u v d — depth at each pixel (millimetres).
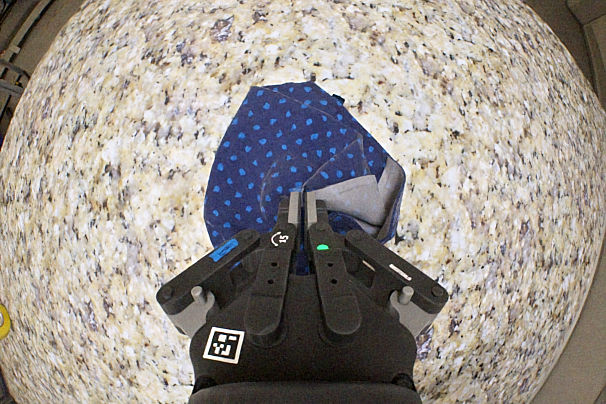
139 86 206
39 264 200
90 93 195
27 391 191
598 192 303
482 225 263
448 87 245
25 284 195
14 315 189
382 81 237
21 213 187
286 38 222
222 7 207
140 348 230
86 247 213
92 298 218
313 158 223
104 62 192
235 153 216
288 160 215
